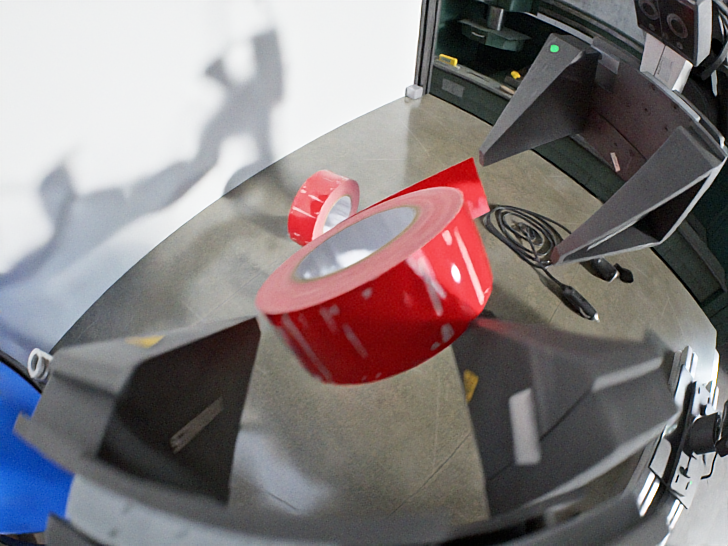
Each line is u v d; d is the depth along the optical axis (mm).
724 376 845
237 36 312
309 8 348
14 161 165
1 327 221
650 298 393
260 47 351
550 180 529
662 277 415
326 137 575
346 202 415
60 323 338
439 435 312
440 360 359
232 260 430
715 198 913
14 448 102
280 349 365
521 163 550
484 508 261
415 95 651
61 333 346
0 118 117
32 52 108
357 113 605
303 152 552
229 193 500
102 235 345
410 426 319
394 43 519
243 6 281
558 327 375
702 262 816
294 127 515
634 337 358
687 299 387
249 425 315
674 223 94
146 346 60
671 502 176
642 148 113
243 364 110
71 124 214
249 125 442
